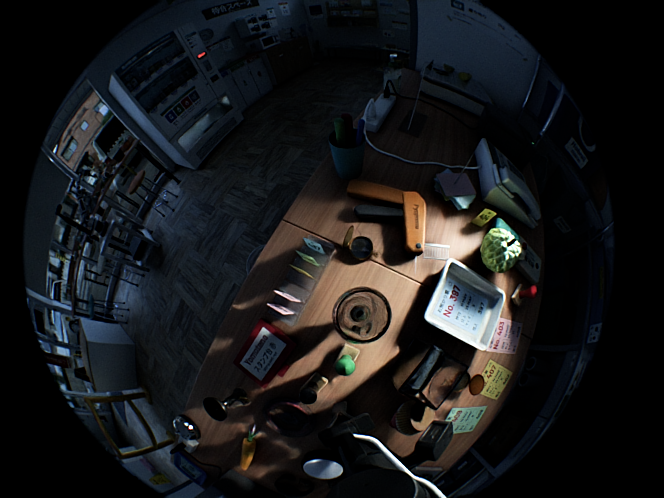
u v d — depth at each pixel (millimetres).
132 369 1103
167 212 1777
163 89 873
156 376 1115
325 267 318
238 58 1693
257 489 122
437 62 451
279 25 1583
